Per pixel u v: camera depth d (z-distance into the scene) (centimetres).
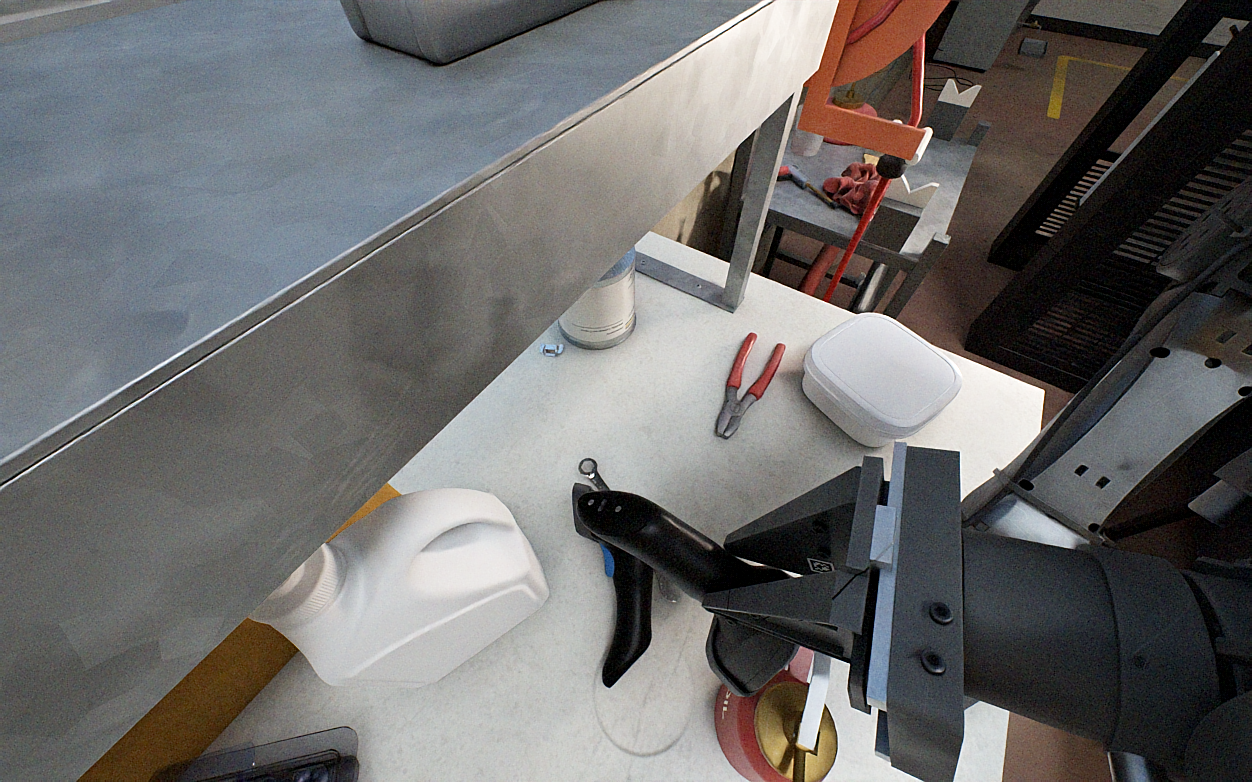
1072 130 299.8
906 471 17.5
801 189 106.3
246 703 36.4
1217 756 9.6
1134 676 11.6
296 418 12.1
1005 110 317.1
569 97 16.9
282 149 14.3
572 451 50.7
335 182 13.2
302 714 36.2
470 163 13.9
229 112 15.8
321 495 14.1
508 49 19.8
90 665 10.5
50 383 8.7
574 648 39.2
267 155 14.0
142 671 11.6
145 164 13.6
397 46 19.0
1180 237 28.7
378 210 12.4
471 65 18.6
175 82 17.2
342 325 12.1
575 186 18.0
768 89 31.9
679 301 65.5
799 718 27.4
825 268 132.8
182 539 11.0
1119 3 388.0
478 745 35.2
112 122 15.2
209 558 11.8
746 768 30.9
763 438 52.0
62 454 8.4
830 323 63.2
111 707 11.4
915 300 199.1
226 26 21.1
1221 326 24.5
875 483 17.1
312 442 12.9
